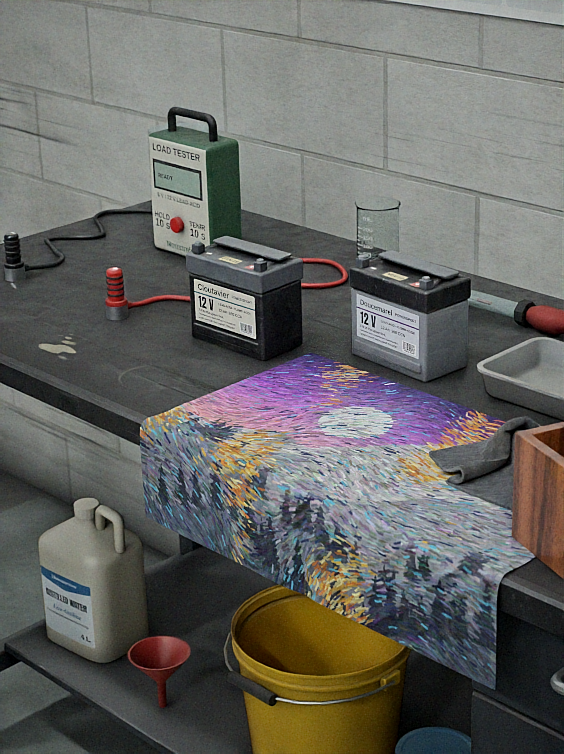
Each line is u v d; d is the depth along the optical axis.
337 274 2.515
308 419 2.005
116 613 2.743
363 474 1.858
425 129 2.592
